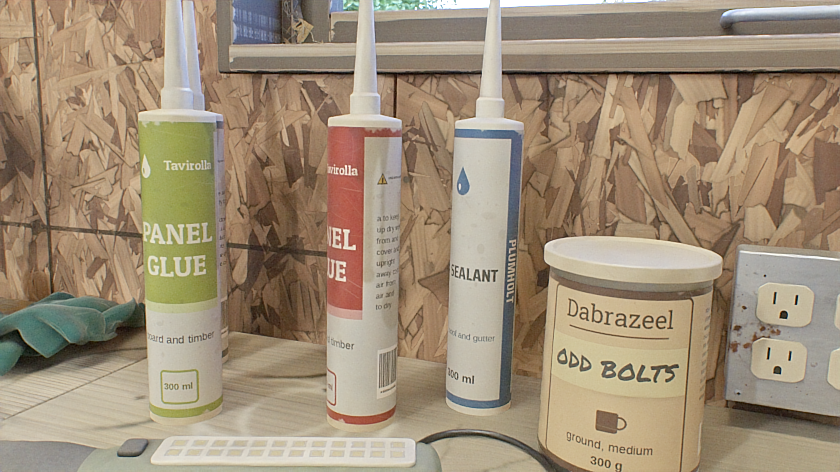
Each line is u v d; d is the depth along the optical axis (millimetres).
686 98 515
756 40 483
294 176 643
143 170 455
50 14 715
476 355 497
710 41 493
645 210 537
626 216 542
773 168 502
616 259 406
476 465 432
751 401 486
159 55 676
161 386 474
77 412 495
